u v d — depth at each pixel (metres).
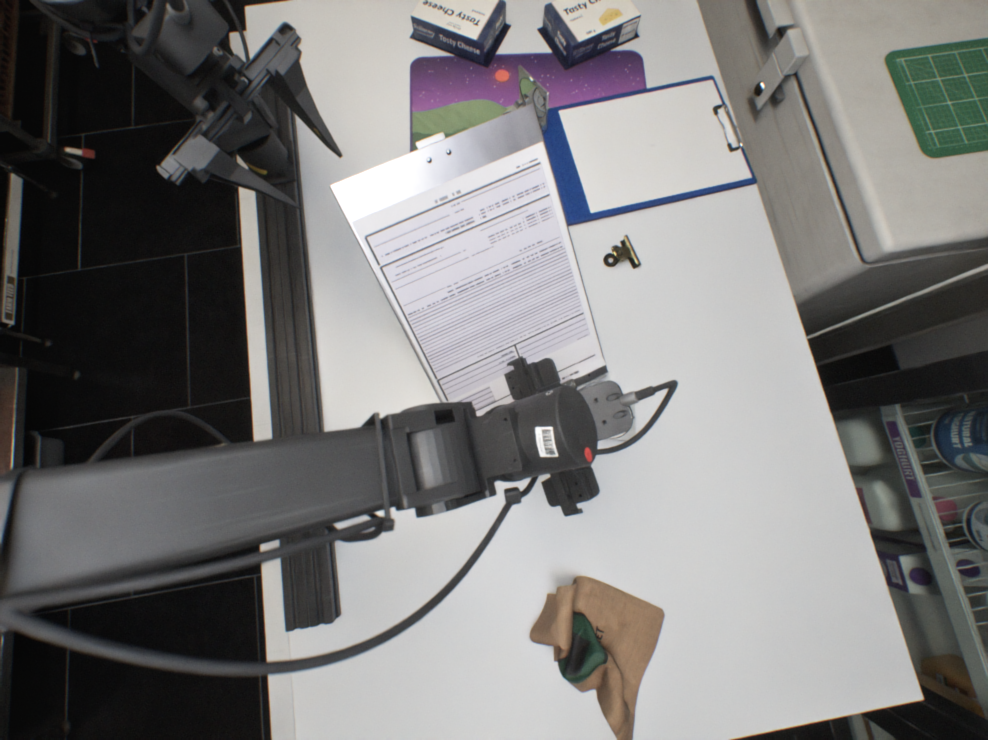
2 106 1.422
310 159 0.680
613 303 0.635
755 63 0.898
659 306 0.635
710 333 0.627
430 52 0.722
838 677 0.539
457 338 0.495
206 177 0.382
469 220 0.448
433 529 0.571
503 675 0.537
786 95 0.831
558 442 0.286
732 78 0.975
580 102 0.699
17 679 1.313
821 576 0.562
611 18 0.686
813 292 0.860
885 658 0.543
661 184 0.669
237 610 1.354
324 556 0.535
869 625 0.551
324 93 0.705
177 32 0.265
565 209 0.658
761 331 0.628
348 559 0.563
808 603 0.556
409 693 0.533
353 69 0.714
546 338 0.526
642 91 0.703
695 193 0.668
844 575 0.562
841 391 0.762
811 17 0.760
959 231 0.679
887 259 0.713
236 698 1.306
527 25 0.734
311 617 0.522
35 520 0.160
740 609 0.554
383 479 0.240
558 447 0.287
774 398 0.608
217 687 1.312
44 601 0.148
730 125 0.689
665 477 0.586
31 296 1.557
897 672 0.540
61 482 0.167
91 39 0.293
